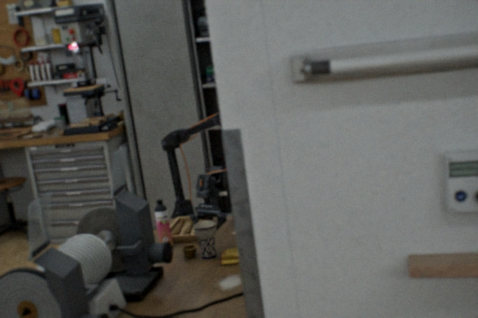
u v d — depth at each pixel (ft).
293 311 5.086
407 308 4.881
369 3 4.434
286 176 4.844
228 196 18.462
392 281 4.857
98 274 7.319
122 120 19.072
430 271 4.444
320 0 4.498
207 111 19.336
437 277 4.444
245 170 4.895
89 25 17.362
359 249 4.854
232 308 7.345
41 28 19.893
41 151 18.116
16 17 19.879
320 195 4.822
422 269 4.453
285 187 4.865
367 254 4.850
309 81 4.519
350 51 4.406
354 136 4.666
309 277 4.991
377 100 4.573
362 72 4.421
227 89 4.786
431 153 4.578
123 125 18.469
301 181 4.828
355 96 4.599
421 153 4.593
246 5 4.614
